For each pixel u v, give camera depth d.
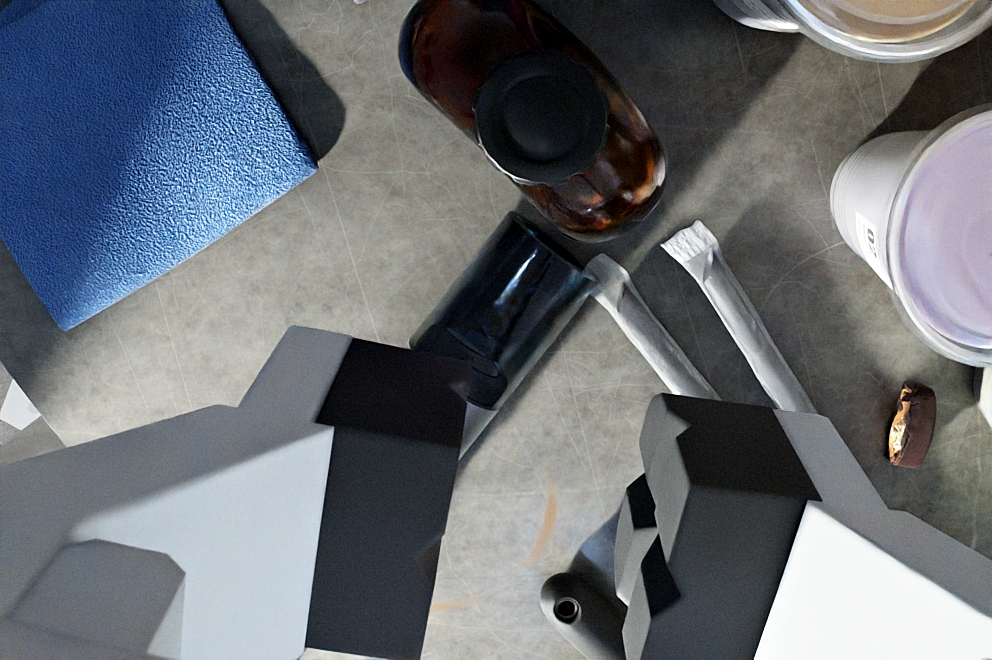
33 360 0.403
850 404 0.454
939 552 0.056
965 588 0.052
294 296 0.417
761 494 0.061
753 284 0.443
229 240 0.411
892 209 0.334
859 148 0.424
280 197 0.412
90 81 0.392
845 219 0.407
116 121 0.395
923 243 0.332
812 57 0.437
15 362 0.402
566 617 0.422
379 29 0.412
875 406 0.456
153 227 0.399
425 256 0.423
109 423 0.410
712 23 0.430
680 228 0.436
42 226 0.393
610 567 0.446
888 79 0.443
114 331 0.407
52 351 0.404
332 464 0.057
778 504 0.061
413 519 0.059
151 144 0.398
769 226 0.441
